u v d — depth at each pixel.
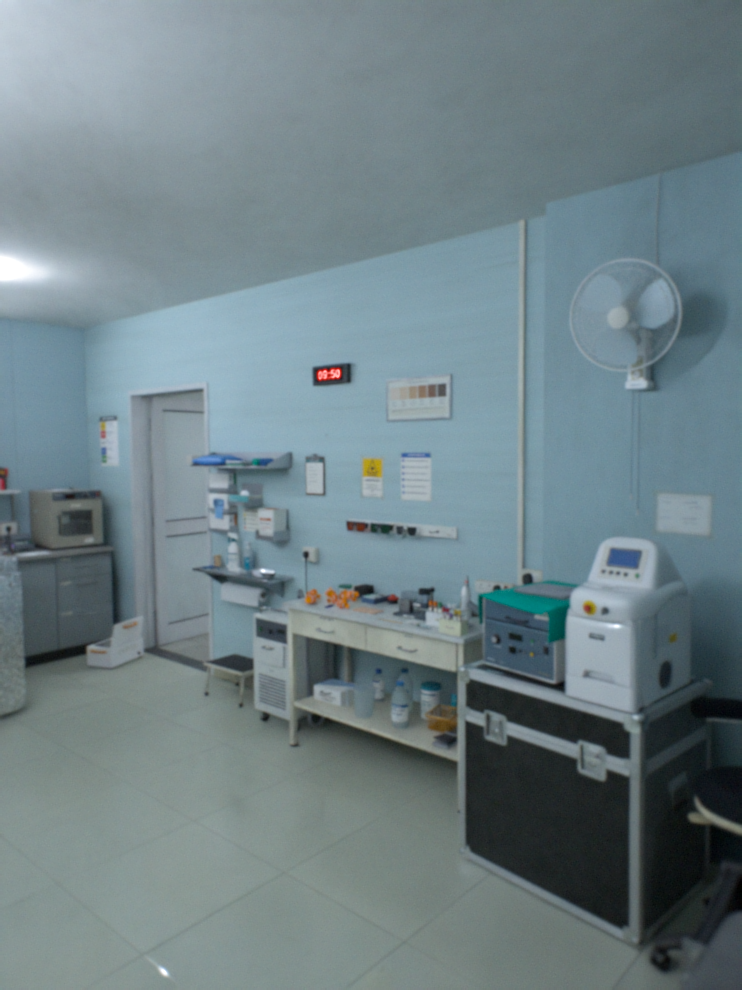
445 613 3.403
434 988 2.225
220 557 5.157
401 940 2.441
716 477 2.803
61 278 4.547
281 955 2.373
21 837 3.118
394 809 3.318
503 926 2.507
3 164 2.765
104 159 2.715
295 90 2.205
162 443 6.072
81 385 6.353
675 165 2.817
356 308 4.204
